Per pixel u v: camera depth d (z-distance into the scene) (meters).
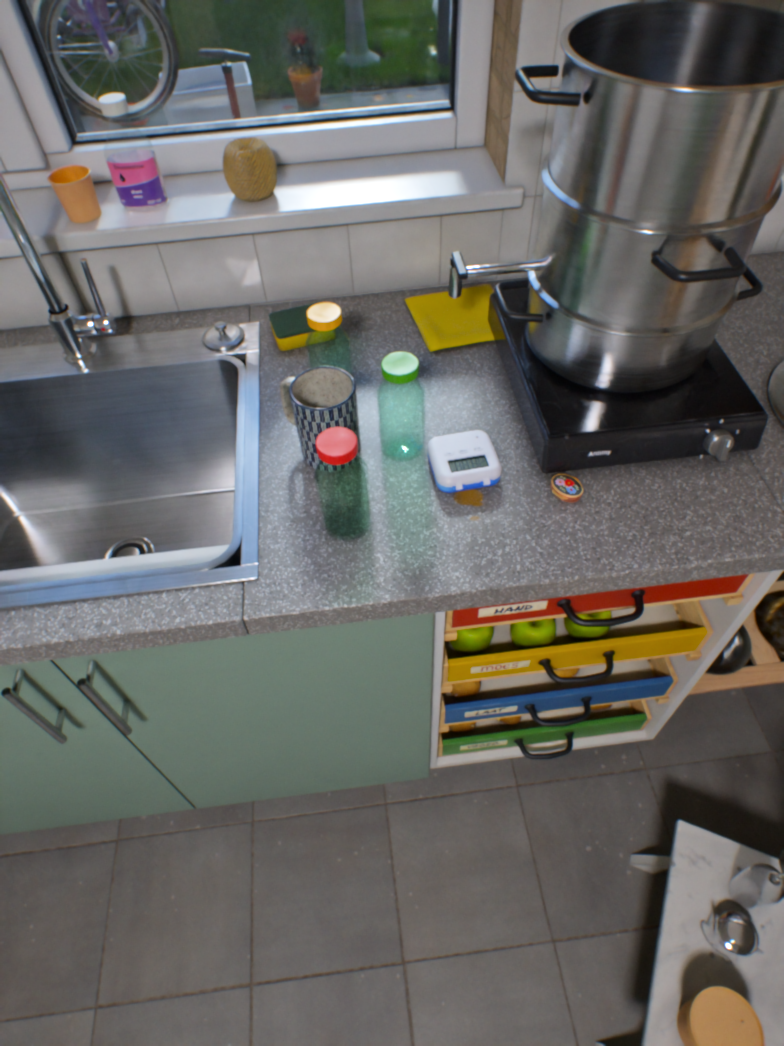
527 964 1.290
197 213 1.013
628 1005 1.244
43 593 0.778
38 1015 1.272
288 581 0.778
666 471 0.860
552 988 1.265
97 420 1.102
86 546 1.186
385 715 1.119
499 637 1.177
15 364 1.051
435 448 0.865
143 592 0.775
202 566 0.793
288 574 0.784
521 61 0.894
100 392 1.061
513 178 1.017
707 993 0.971
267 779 1.302
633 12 0.734
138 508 1.237
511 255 1.118
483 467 0.842
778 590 1.613
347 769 1.311
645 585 0.795
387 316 1.095
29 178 1.072
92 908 1.380
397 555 0.795
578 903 1.350
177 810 1.388
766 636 1.534
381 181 1.054
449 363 1.014
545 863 1.398
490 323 1.038
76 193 0.973
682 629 1.173
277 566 0.792
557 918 1.335
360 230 1.053
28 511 1.239
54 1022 1.263
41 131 1.022
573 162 0.694
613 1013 1.238
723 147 0.616
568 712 1.469
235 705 1.018
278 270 1.090
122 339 1.080
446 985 1.274
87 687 0.829
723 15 0.724
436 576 0.774
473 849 1.420
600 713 1.464
